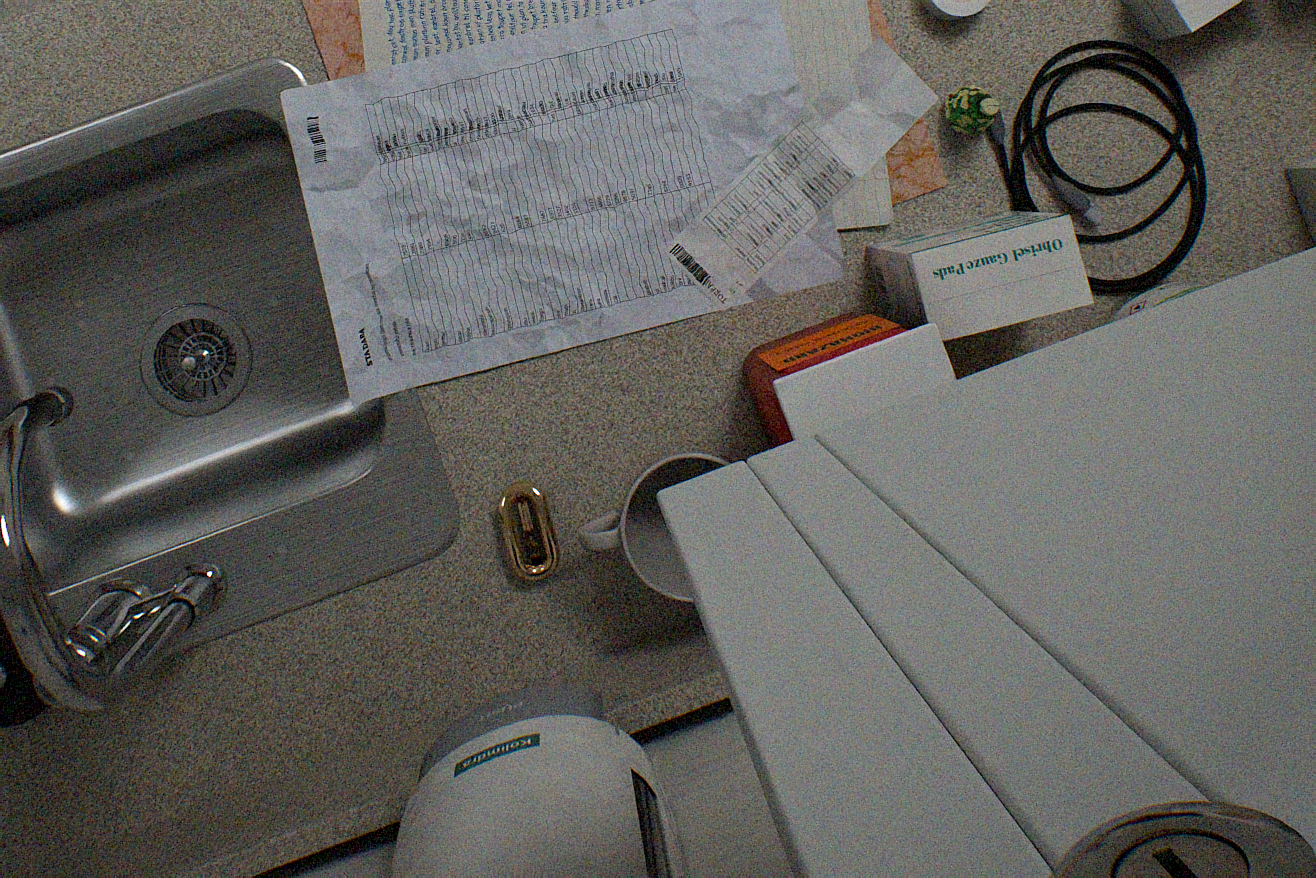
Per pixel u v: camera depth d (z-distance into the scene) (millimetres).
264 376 1126
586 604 949
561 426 957
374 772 887
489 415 958
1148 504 284
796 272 963
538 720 726
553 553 932
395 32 972
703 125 967
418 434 953
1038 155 962
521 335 958
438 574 950
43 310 1127
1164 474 298
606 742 703
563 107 968
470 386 959
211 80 970
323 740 942
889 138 966
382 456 954
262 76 971
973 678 237
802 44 973
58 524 1093
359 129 967
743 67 971
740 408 958
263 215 1133
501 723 743
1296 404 311
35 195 1034
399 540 949
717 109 968
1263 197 970
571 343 958
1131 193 969
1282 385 327
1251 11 979
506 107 968
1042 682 226
